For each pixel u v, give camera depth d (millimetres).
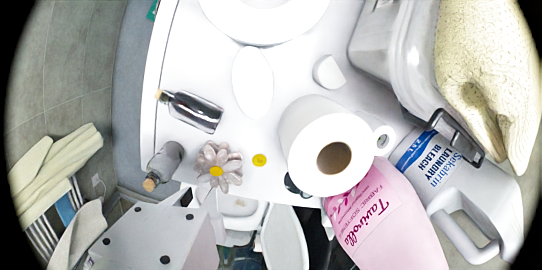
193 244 97
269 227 839
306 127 193
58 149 496
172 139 287
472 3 55
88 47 646
